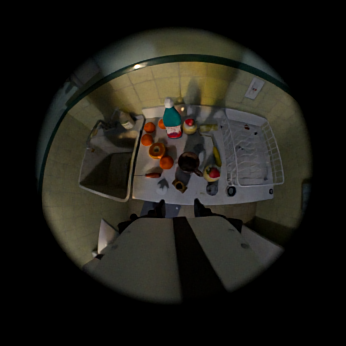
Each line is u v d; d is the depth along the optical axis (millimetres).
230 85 241
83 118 413
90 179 577
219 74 208
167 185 385
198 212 111
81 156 507
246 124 415
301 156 310
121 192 562
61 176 321
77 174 470
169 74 241
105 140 586
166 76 250
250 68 130
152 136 457
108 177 790
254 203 998
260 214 840
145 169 415
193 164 388
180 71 226
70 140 382
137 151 479
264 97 218
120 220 990
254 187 328
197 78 248
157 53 154
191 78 252
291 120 225
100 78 199
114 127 498
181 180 383
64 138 326
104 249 256
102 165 722
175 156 413
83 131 491
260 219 808
